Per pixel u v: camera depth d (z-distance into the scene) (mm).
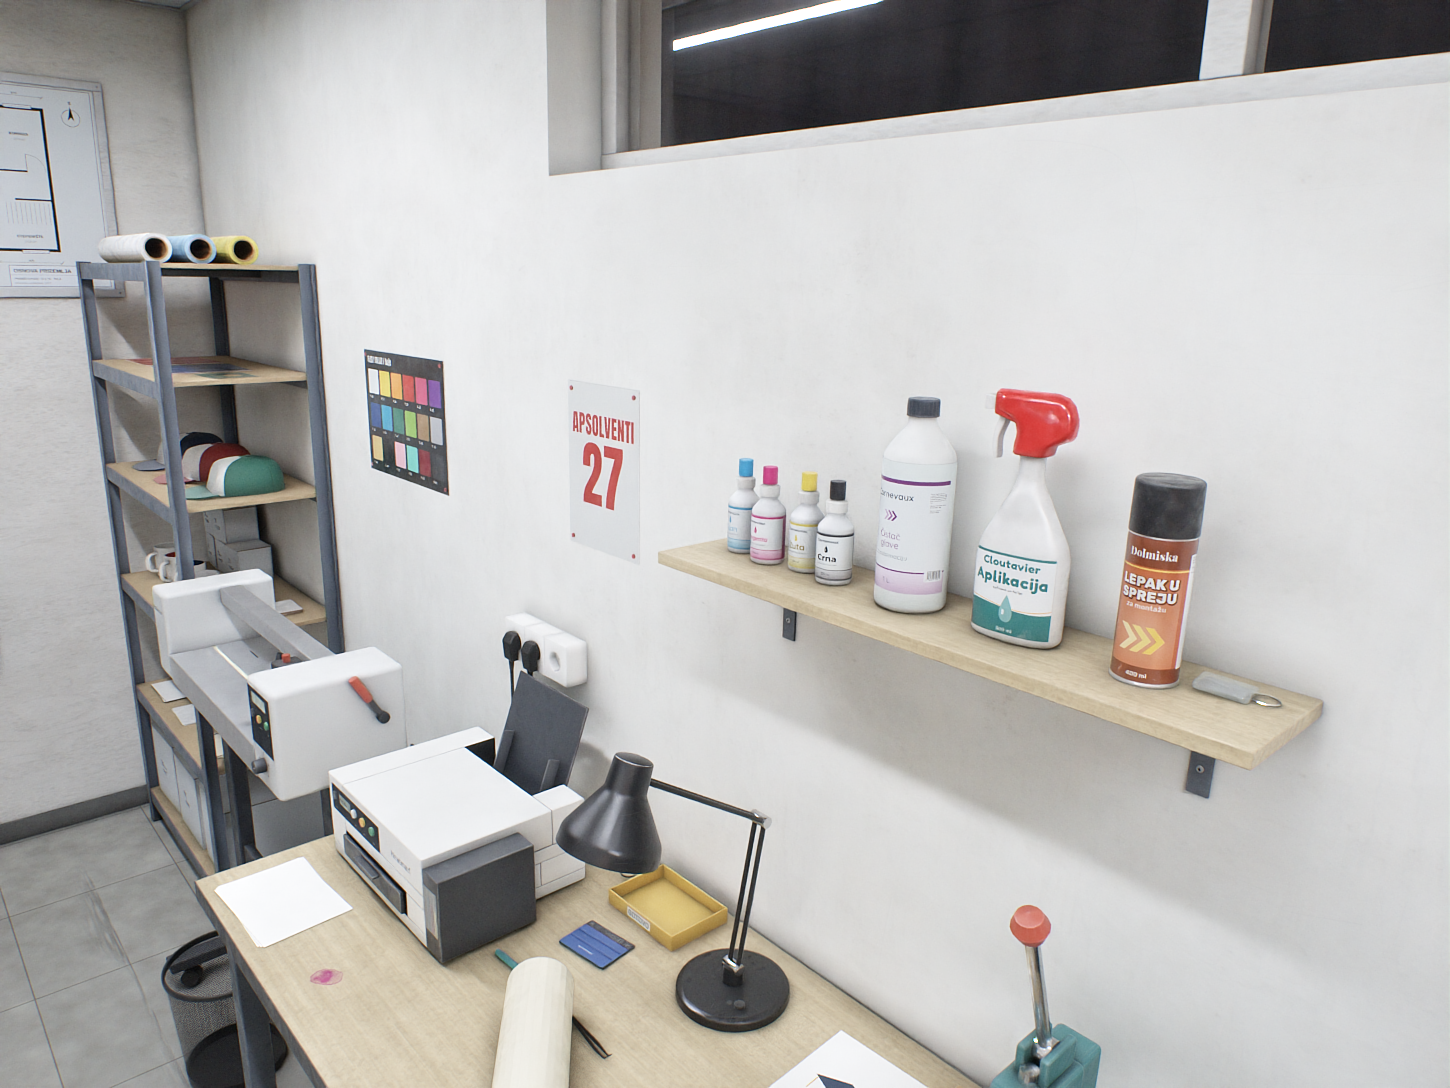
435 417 2211
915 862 1352
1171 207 969
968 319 1160
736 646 1563
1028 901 1223
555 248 1765
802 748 1486
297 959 1531
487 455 2064
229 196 3026
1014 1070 1065
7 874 3061
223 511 3123
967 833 1278
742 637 1549
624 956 1561
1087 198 1031
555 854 1692
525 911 1609
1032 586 1033
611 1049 1369
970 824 1272
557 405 1838
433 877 1497
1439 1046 902
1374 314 855
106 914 2887
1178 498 904
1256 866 1006
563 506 1876
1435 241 814
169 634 2381
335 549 2788
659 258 1557
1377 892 924
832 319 1314
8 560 3080
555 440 1861
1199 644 1016
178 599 2378
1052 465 1109
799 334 1362
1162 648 941
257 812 2833
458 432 2144
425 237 2121
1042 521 1025
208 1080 2296
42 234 2962
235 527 3158
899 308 1231
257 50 2679
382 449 2452
